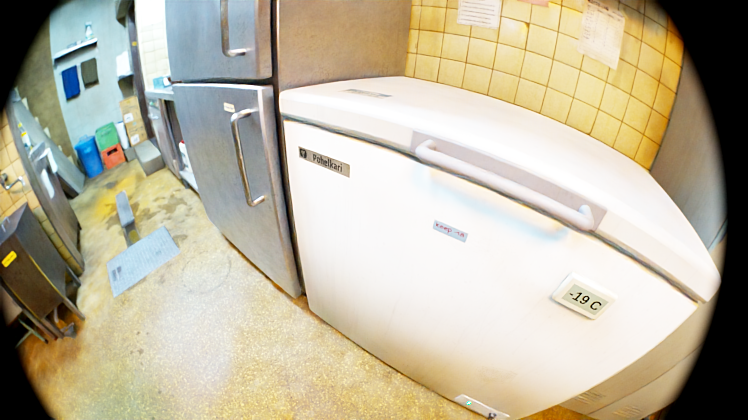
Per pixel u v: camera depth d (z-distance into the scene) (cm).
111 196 154.2
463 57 71.7
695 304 10.7
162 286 96.7
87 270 91.3
